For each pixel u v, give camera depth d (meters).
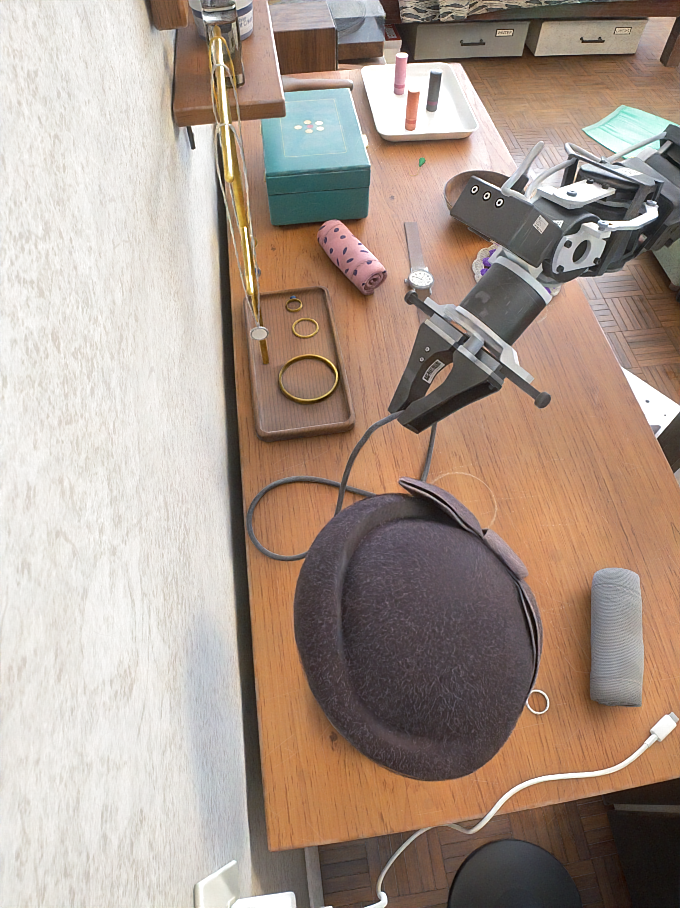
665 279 1.990
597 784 0.461
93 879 0.167
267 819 0.451
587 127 2.488
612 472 0.613
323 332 0.707
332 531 0.310
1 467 0.149
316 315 0.722
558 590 0.547
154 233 0.383
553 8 2.561
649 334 1.855
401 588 0.282
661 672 0.506
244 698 0.536
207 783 0.336
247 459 0.624
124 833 0.197
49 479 0.178
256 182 0.879
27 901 0.129
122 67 0.336
